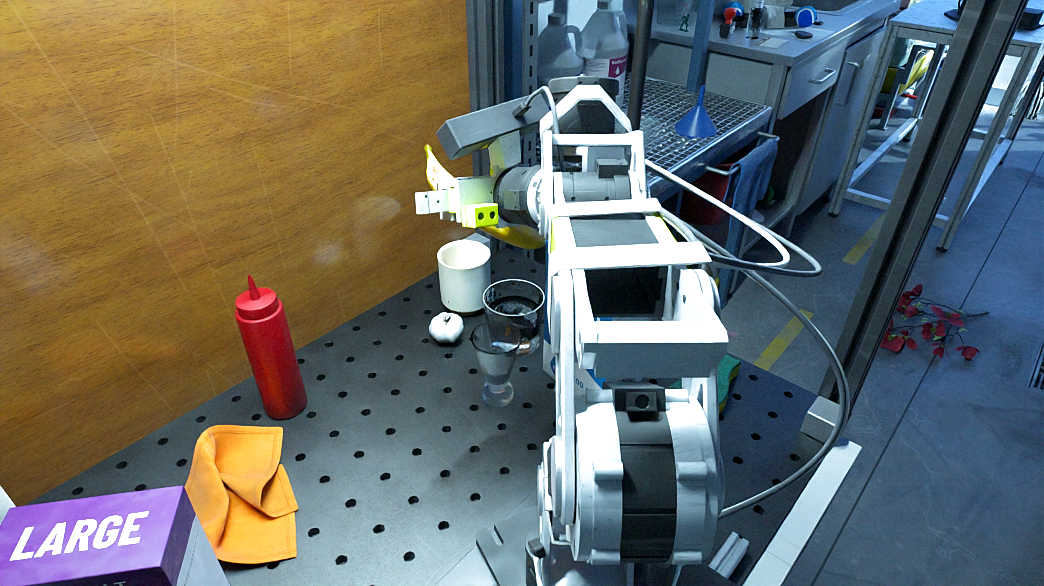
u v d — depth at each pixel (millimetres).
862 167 2998
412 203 1026
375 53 865
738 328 2272
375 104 898
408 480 776
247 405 875
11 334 668
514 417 857
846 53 2277
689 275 334
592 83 543
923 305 2379
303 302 939
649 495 298
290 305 924
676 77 2176
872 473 1768
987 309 2359
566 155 573
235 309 858
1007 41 566
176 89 695
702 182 2357
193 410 868
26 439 721
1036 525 1639
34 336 685
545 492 497
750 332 2254
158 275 761
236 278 841
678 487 299
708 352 286
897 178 3218
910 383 2051
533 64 1255
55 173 641
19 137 607
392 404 876
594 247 361
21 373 690
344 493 761
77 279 695
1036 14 2283
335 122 860
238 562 675
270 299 770
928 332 2184
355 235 963
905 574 1533
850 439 1866
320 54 805
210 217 781
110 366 760
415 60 920
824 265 2592
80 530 476
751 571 685
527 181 611
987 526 1636
